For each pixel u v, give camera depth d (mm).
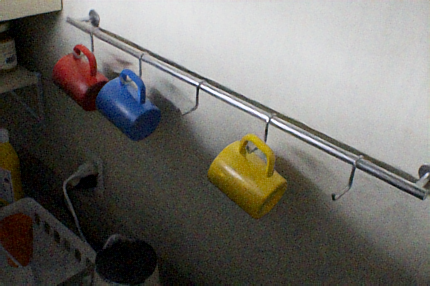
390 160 684
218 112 883
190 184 1010
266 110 805
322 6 676
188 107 934
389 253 736
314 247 835
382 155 689
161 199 1100
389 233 724
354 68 674
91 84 948
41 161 1452
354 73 676
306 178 796
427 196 664
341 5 656
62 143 1335
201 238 1046
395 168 683
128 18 967
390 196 703
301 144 780
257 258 944
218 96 784
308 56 717
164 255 1171
